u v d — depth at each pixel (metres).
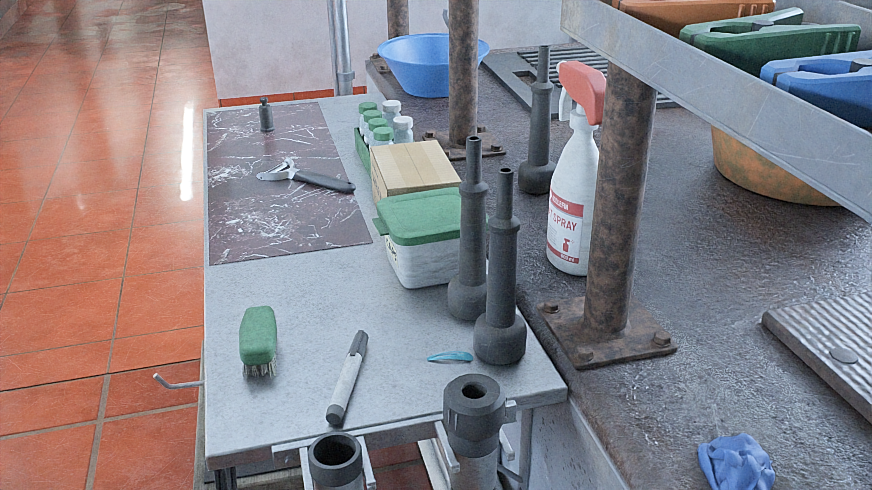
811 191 1.093
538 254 1.002
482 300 0.875
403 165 1.067
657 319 0.874
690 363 0.805
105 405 1.879
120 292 2.311
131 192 2.909
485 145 1.307
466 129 1.284
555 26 3.777
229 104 3.543
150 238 2.598
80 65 4.347
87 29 5.050
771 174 1.107
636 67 0.520
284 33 3.457
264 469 1.374
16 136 3.417
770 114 0.394
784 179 1.099
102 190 2.927
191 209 2.782
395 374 0.810
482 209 0.837
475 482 0.729
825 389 0.768
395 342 0.858
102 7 5.601
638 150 0.731
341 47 1.788
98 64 4.361
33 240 2.594
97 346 2.080
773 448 0.699
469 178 0.822
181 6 5.605
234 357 0.837
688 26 0.503
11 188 2.950
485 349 0.812
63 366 2.007
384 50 1.567
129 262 2.462
